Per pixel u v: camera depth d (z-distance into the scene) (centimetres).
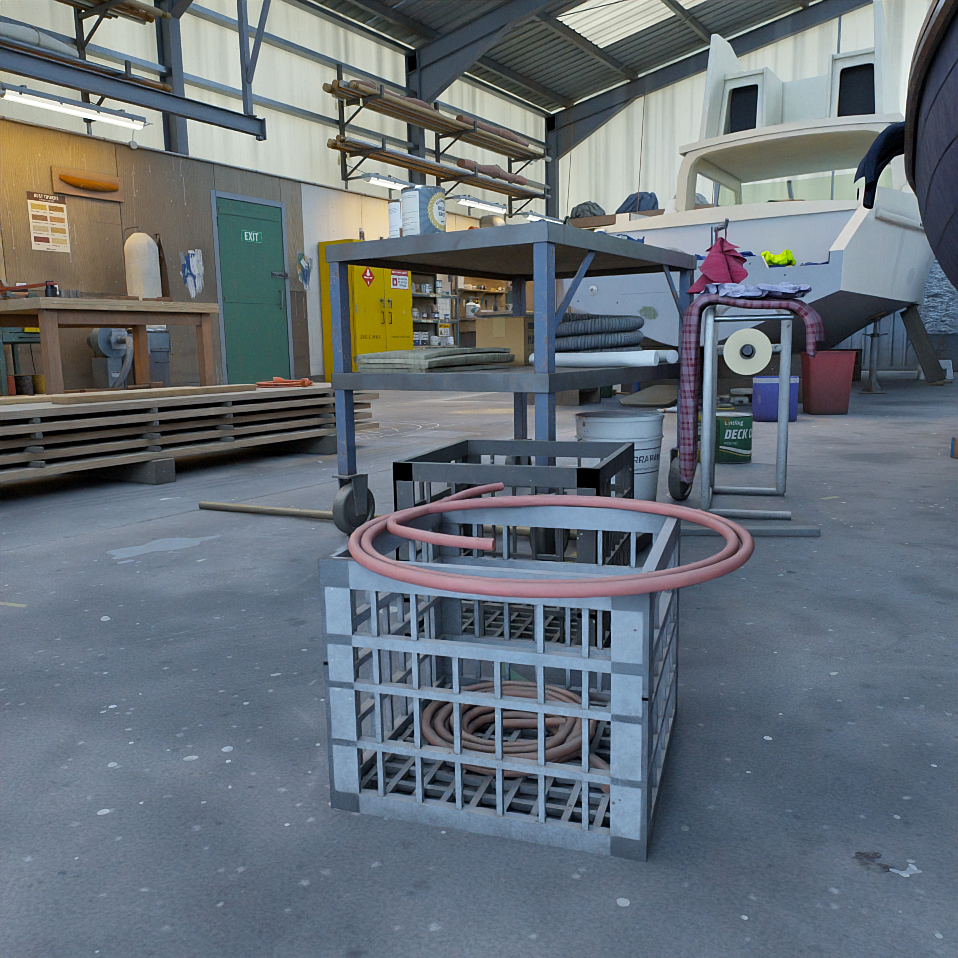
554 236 177.4
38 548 213.5
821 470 315.2
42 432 296.5
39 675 129.3
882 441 399.3
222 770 99.0
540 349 180.5
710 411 230.5
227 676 127.4
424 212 198.4
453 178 1173.6
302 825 87.2
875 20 696.8
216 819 88.7
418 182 1161.0
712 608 155.3
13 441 274.2
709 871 78.4
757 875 77.6
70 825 88.1
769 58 1276.5
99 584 179.3
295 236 962.2
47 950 69.7
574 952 68.3
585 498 110.1
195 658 135.1
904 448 372.8
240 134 915.4
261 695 120.2
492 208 1219.6
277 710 115.1
